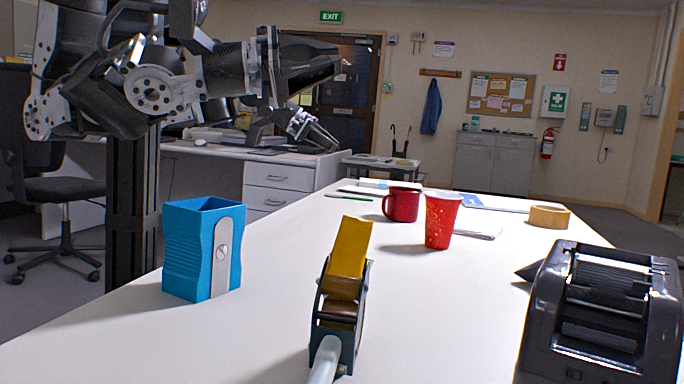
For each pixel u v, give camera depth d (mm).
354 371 504
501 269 906
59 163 2451
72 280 2625
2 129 2456
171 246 657
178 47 824
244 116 978
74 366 469
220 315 608
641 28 6556
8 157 2383
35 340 510
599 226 5462
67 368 465
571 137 6939
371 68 7469
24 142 2415
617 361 447
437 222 988
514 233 1220
